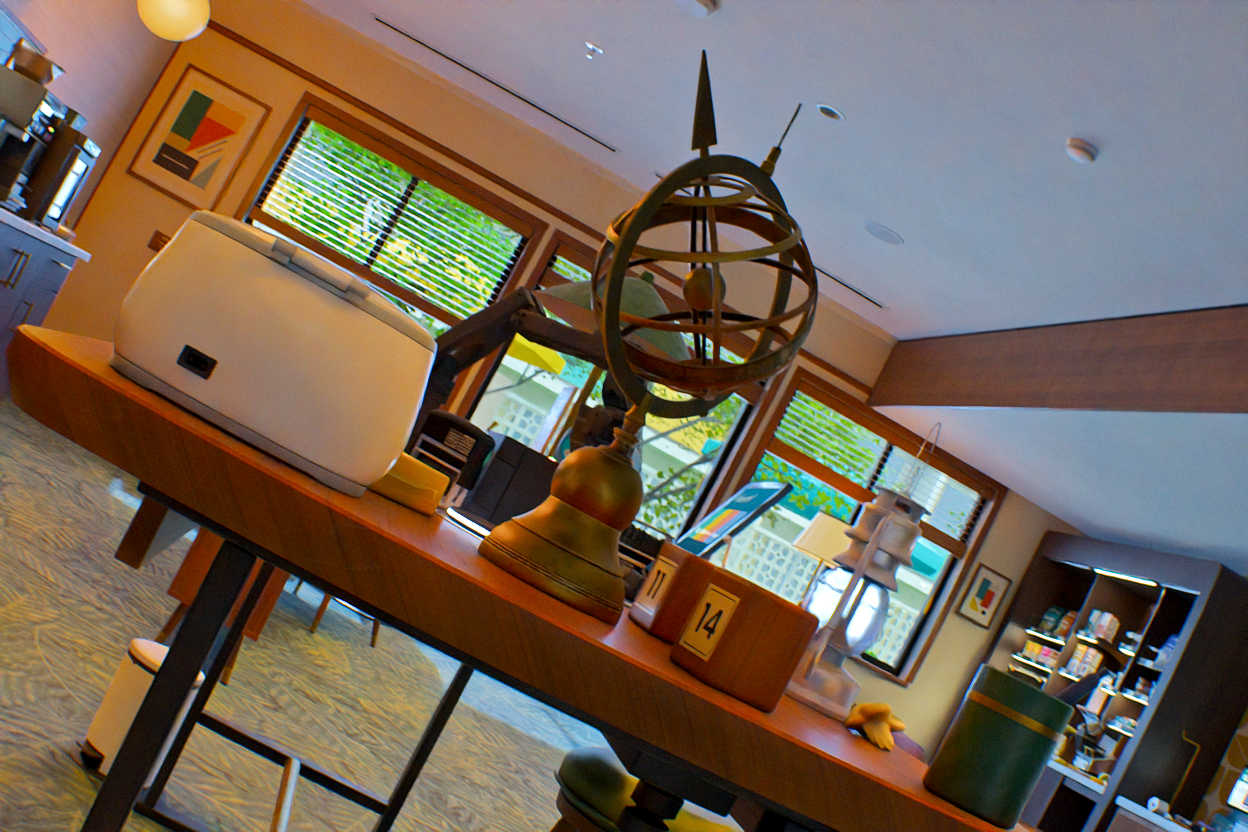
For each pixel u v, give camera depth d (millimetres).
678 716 747
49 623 3293
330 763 3497
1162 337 4916
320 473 797
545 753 5213
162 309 771
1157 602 7244
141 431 697
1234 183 3690
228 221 795
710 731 750
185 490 711
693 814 1726
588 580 890
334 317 788
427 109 7376
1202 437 4746
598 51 5612
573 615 826
